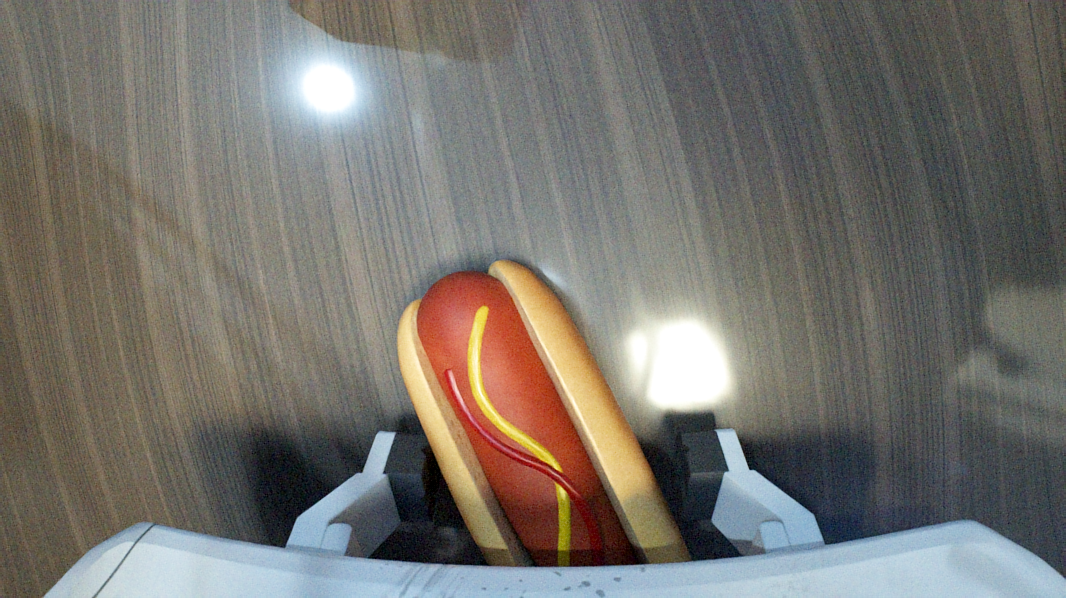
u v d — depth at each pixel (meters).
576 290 0.150
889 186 0.140
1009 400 0.139
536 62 0.147
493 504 0.127
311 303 0.157
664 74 0.144
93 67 0.160
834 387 0.145
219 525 0.165
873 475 0.145
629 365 0.150
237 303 0.159
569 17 0.145
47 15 0.161
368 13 0.150
